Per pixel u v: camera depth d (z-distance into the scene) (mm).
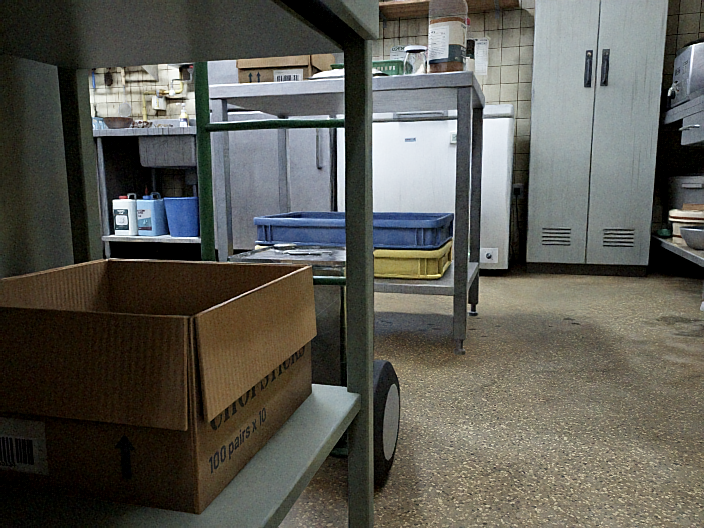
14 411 517
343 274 1048
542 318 2110
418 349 1738
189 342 476
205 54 728
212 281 783
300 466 579
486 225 2947
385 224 1745
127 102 4124
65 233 897
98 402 495
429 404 1316
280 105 1924
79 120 831
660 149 3260
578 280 2878
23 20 576
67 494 530
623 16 2787
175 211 3492
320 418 693
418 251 1735
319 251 1203
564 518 878
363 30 651
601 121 2875
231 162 3245
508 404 1314
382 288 1710
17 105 807
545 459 1059
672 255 3319
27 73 822
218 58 752
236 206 3275
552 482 980
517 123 3441
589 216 2952
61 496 530
